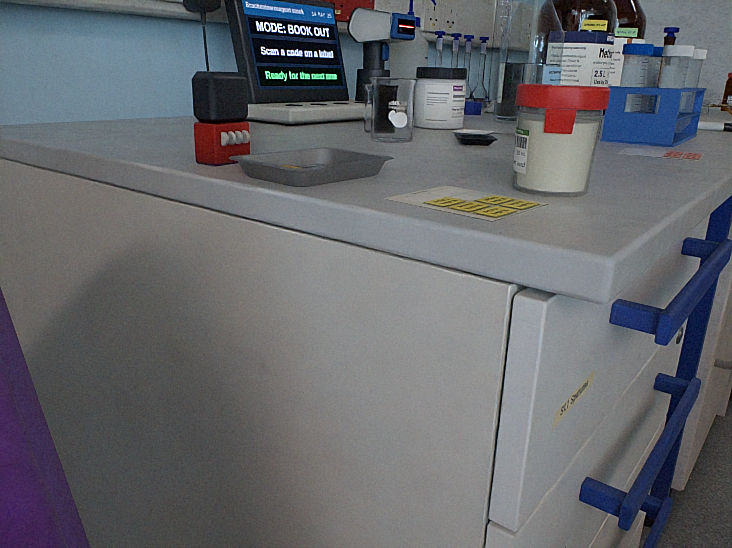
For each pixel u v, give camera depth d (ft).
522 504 1.179
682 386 2.066
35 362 2.432
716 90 5.640
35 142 2.006
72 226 1.980
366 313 1.287
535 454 1.175
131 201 1.733
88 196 1.872
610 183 1.595
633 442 2.052
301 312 1.409
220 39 3.195
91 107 2.733
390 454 1.342
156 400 1.915
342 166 1.445
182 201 1.587
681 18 5.674
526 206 1.268
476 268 1.094
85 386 2.204
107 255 1.887
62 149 1.900
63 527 0.434
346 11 3.599
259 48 2.886
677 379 2.096
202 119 1.635
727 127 3.244
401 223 1.172
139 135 2.265
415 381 1.249
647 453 2.370
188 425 1.833
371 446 1.373
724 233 3.837
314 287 1.363
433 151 2.097
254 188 1.406
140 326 1.867
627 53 2.482
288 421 1.534
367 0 3.724
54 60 2.565
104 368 2.079
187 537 2.004
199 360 1.714
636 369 1.807
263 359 1.536
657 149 2.369
